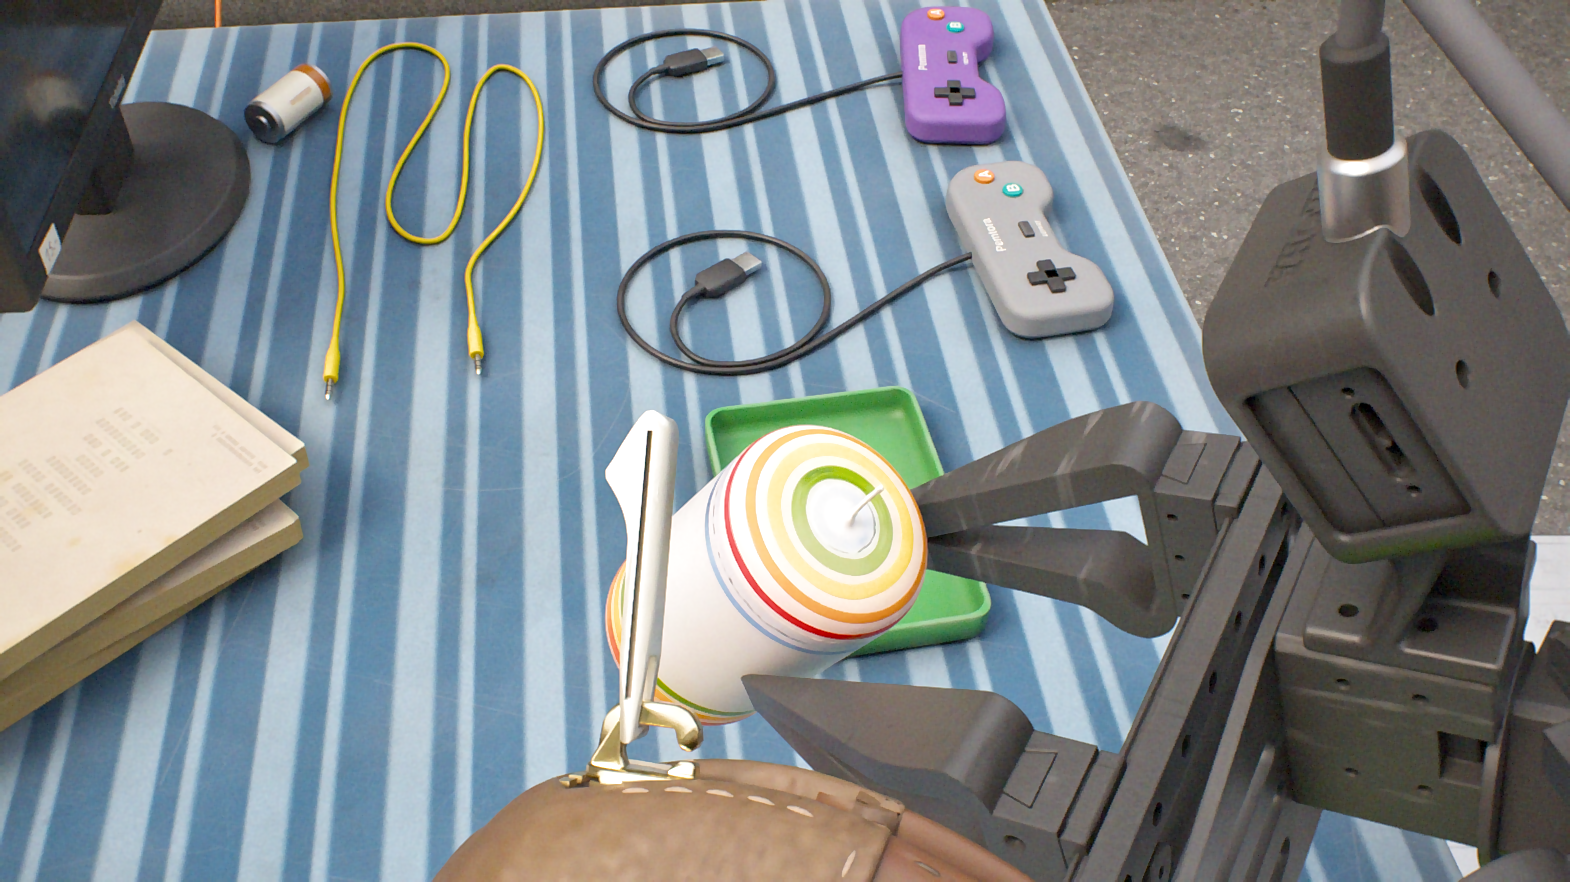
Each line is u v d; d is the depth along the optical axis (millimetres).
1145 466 307
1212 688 278
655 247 806
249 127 871
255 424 666
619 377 742
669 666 337
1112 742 599
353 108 901
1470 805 254
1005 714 268
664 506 140
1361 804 268
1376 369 191
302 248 808
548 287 789
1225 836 242
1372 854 567
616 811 125
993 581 348
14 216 660
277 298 779
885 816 140
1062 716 607
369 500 682
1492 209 218
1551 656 169
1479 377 204
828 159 873
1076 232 829
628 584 137
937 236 824
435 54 940
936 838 140
